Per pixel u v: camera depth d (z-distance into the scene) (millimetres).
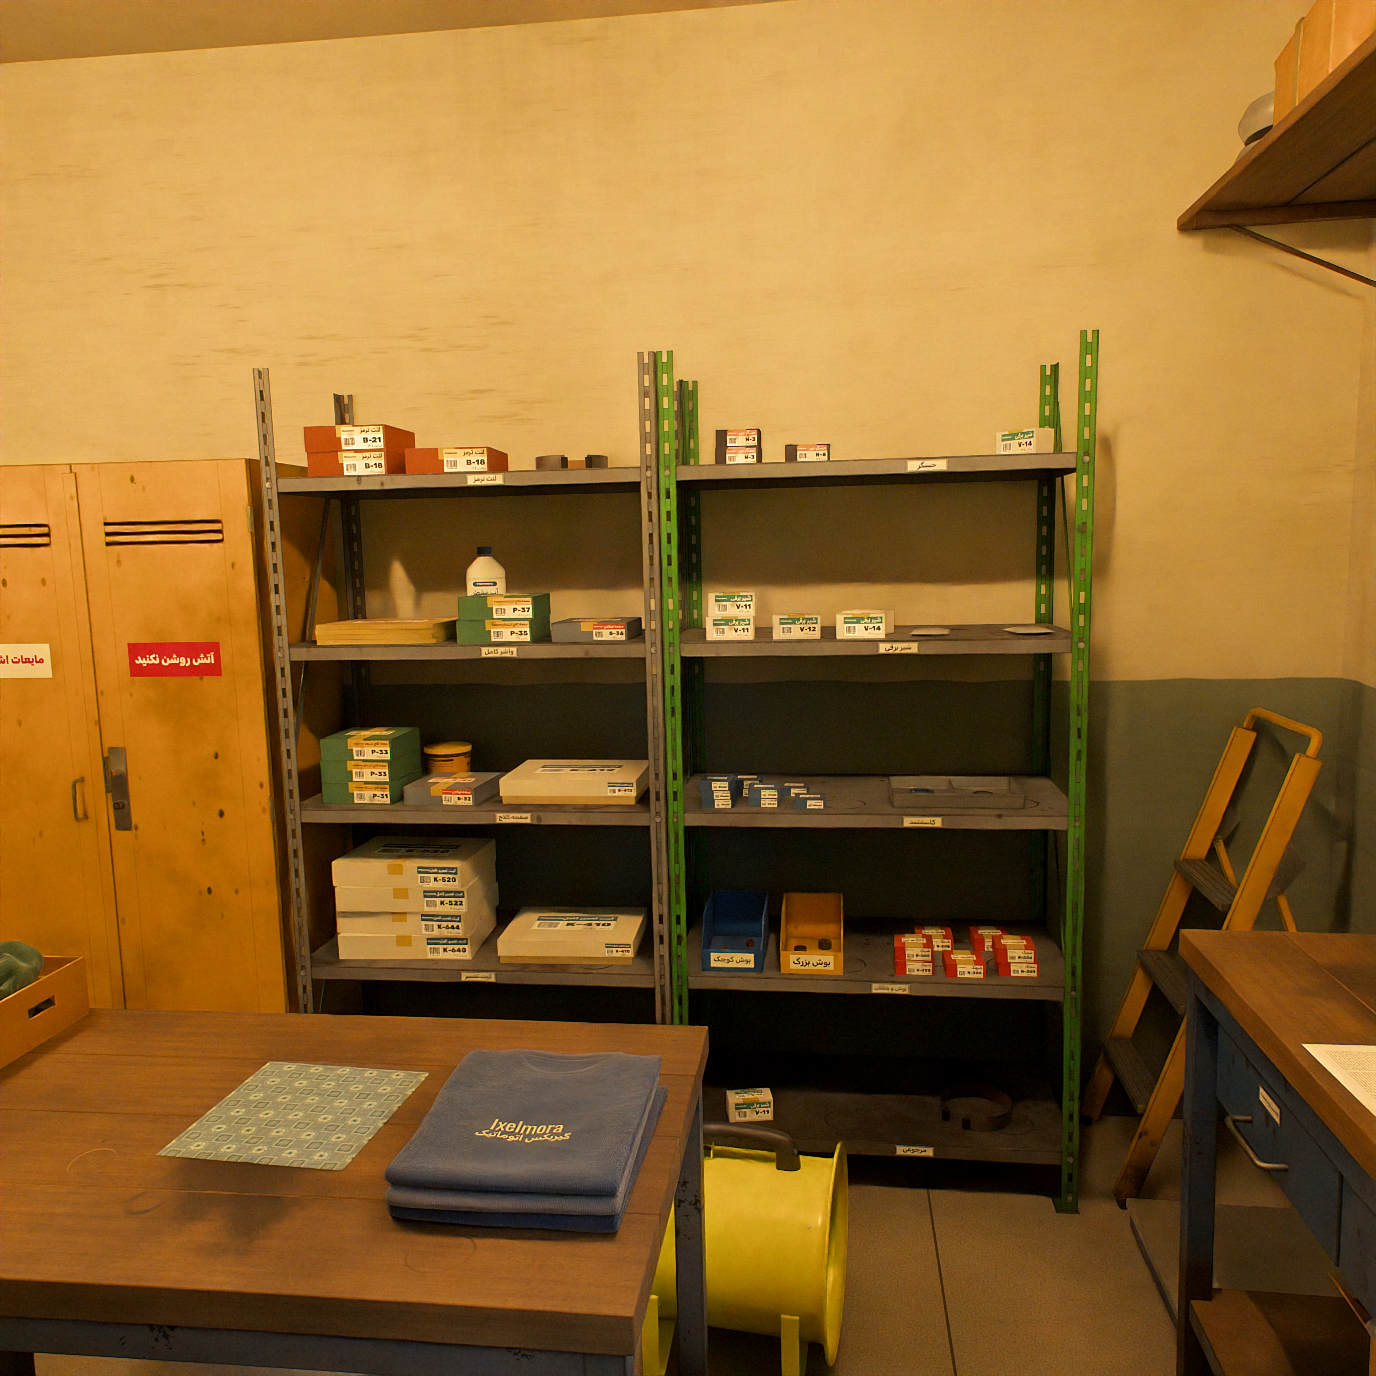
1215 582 2817
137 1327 1206
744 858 3071
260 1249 1239
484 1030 1785
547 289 2932
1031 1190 2695
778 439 2908
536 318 2946
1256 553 2796
